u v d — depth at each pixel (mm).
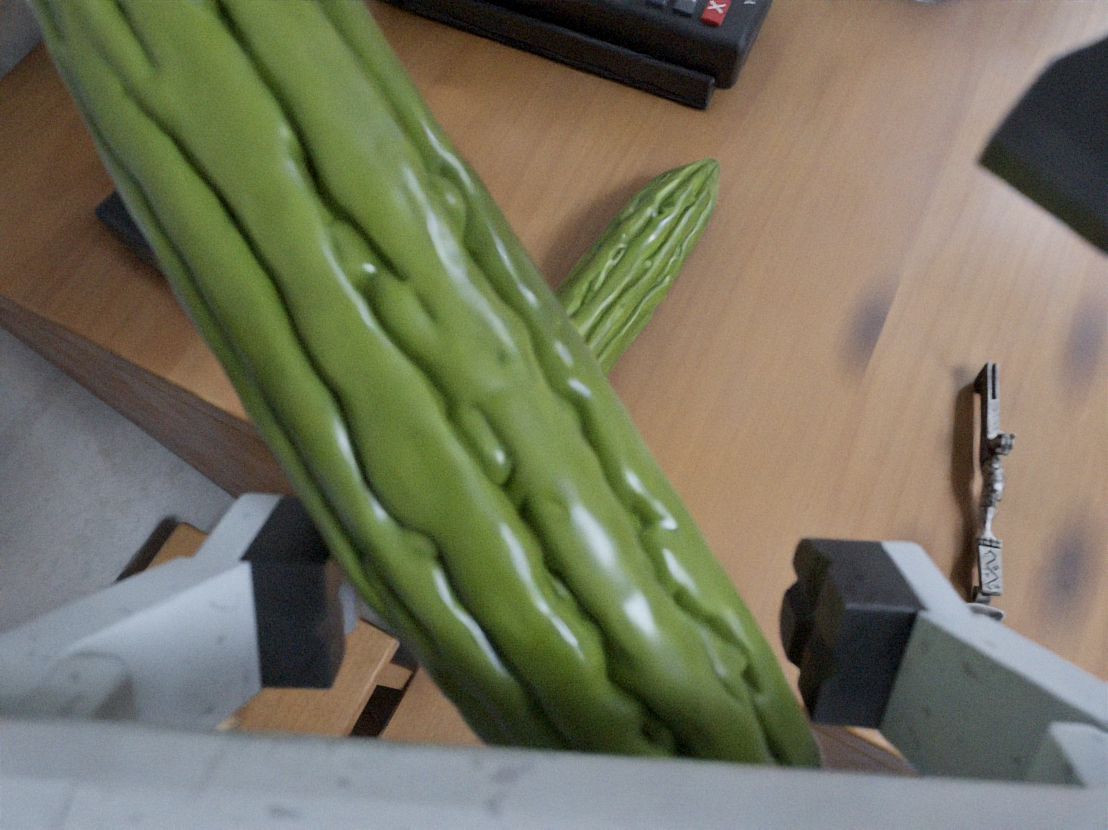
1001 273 340
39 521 533
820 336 327
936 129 369
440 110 367
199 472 679
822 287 336
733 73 352
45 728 51
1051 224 351
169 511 676
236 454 422
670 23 343
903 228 348
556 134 363
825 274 338
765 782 51
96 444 552
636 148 361
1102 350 327
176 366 316
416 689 781
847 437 311
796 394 317
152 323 323
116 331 321
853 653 88
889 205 353
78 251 335
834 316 331
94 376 421
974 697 80
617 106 370
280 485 453
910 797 51
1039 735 74
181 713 80
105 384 430
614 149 361
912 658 86
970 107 375
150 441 608
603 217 347
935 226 349
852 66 383
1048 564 293
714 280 336
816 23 393
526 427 73
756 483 303
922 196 355
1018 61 386
